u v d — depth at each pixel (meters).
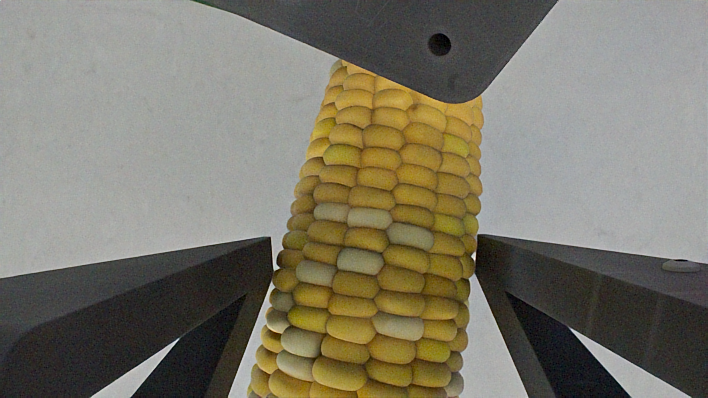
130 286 0.058
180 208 0.285
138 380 0.286
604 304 0.062
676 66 0.297
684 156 0.299
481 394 0.295
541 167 0.294
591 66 0.295
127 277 0.063
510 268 0.094
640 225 0.298
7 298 0.051
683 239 0.300
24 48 0.279
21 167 0.280
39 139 0.280
